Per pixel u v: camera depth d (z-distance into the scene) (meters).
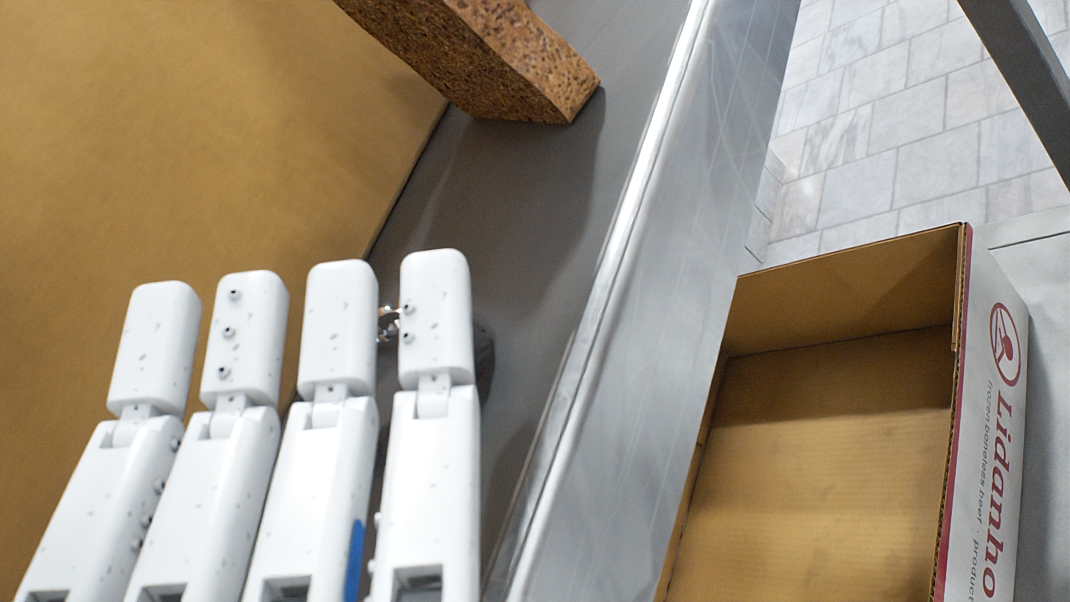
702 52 0.210
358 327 0.152
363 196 0.317
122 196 0.256
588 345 0.166
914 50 1.461
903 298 0.816
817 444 0.868
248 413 0.144
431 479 0.126
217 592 0.115
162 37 0.274
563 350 0.170
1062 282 0.750
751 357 1.023
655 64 0.216
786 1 0.246
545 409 0.162
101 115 0.256
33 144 0.240
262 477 0.139
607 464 0.160
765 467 0.905
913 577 0.700
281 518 0.122
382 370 0.239
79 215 0.246
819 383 0.915
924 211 1.229
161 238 0.263
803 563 0.797
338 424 0.137
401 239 0.298
